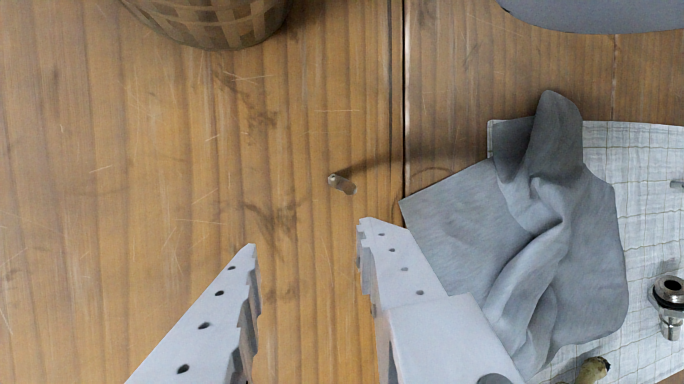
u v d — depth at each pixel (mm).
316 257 174
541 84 238
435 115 200
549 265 228
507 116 226
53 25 124
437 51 198
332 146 174
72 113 128
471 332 54
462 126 210
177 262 147
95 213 133
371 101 182
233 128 153
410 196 194
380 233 102
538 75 236
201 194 149
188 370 56
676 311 287
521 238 235
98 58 130
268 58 157
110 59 132
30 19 121
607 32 196
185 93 144
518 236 235
